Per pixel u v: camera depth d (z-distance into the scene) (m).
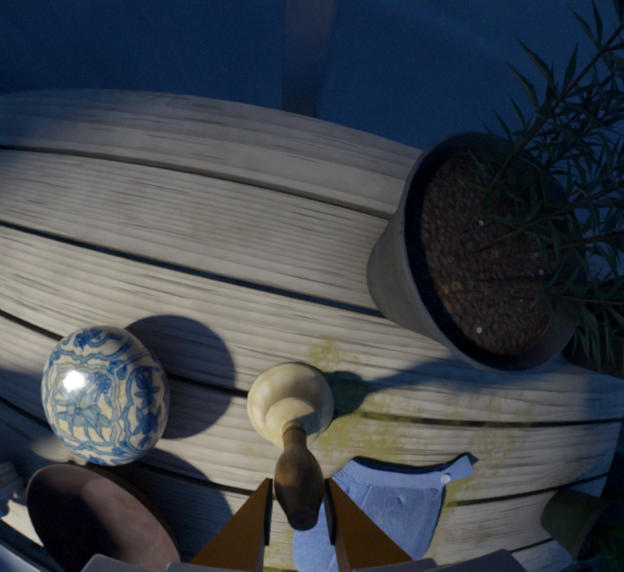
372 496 0.229
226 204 0.267
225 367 0.247
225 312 0.253
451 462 0.264
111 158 0.265
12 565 0.181
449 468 0.249
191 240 0.257
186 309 0.248
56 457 0.203
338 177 0.288
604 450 0.301
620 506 0.199
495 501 0.267
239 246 0.263
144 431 0.171
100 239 0.243
